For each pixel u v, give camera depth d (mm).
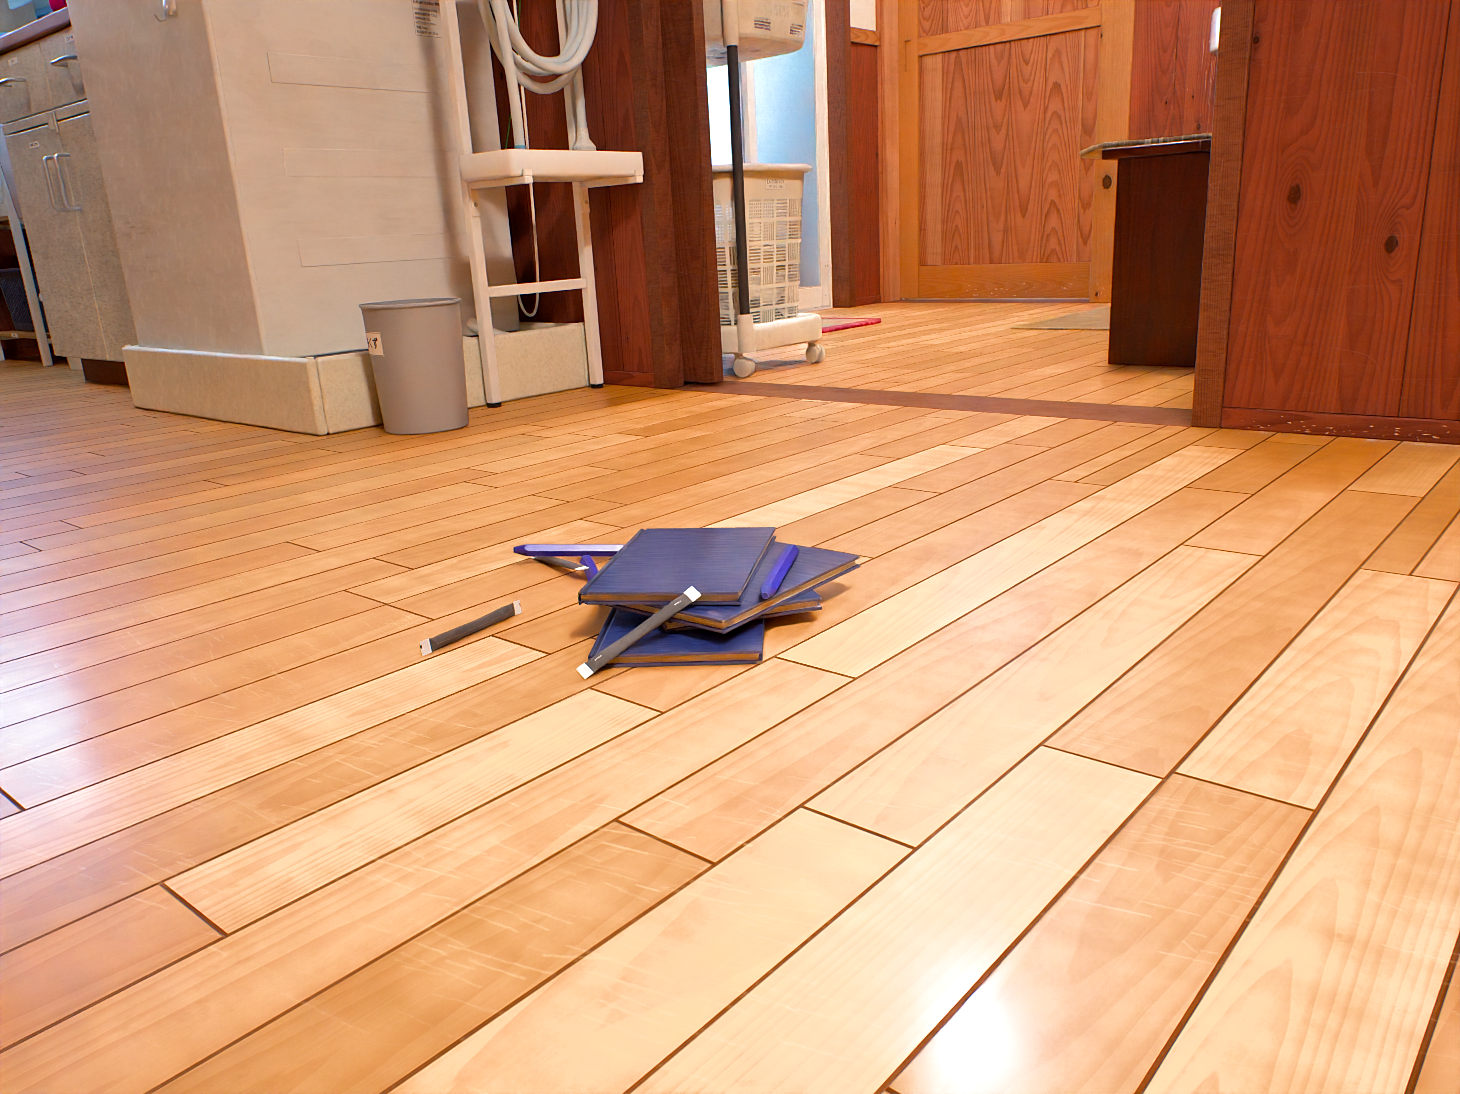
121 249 2301
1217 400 1551
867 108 4087
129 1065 440
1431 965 456
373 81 2091
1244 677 740
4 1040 458
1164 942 478
